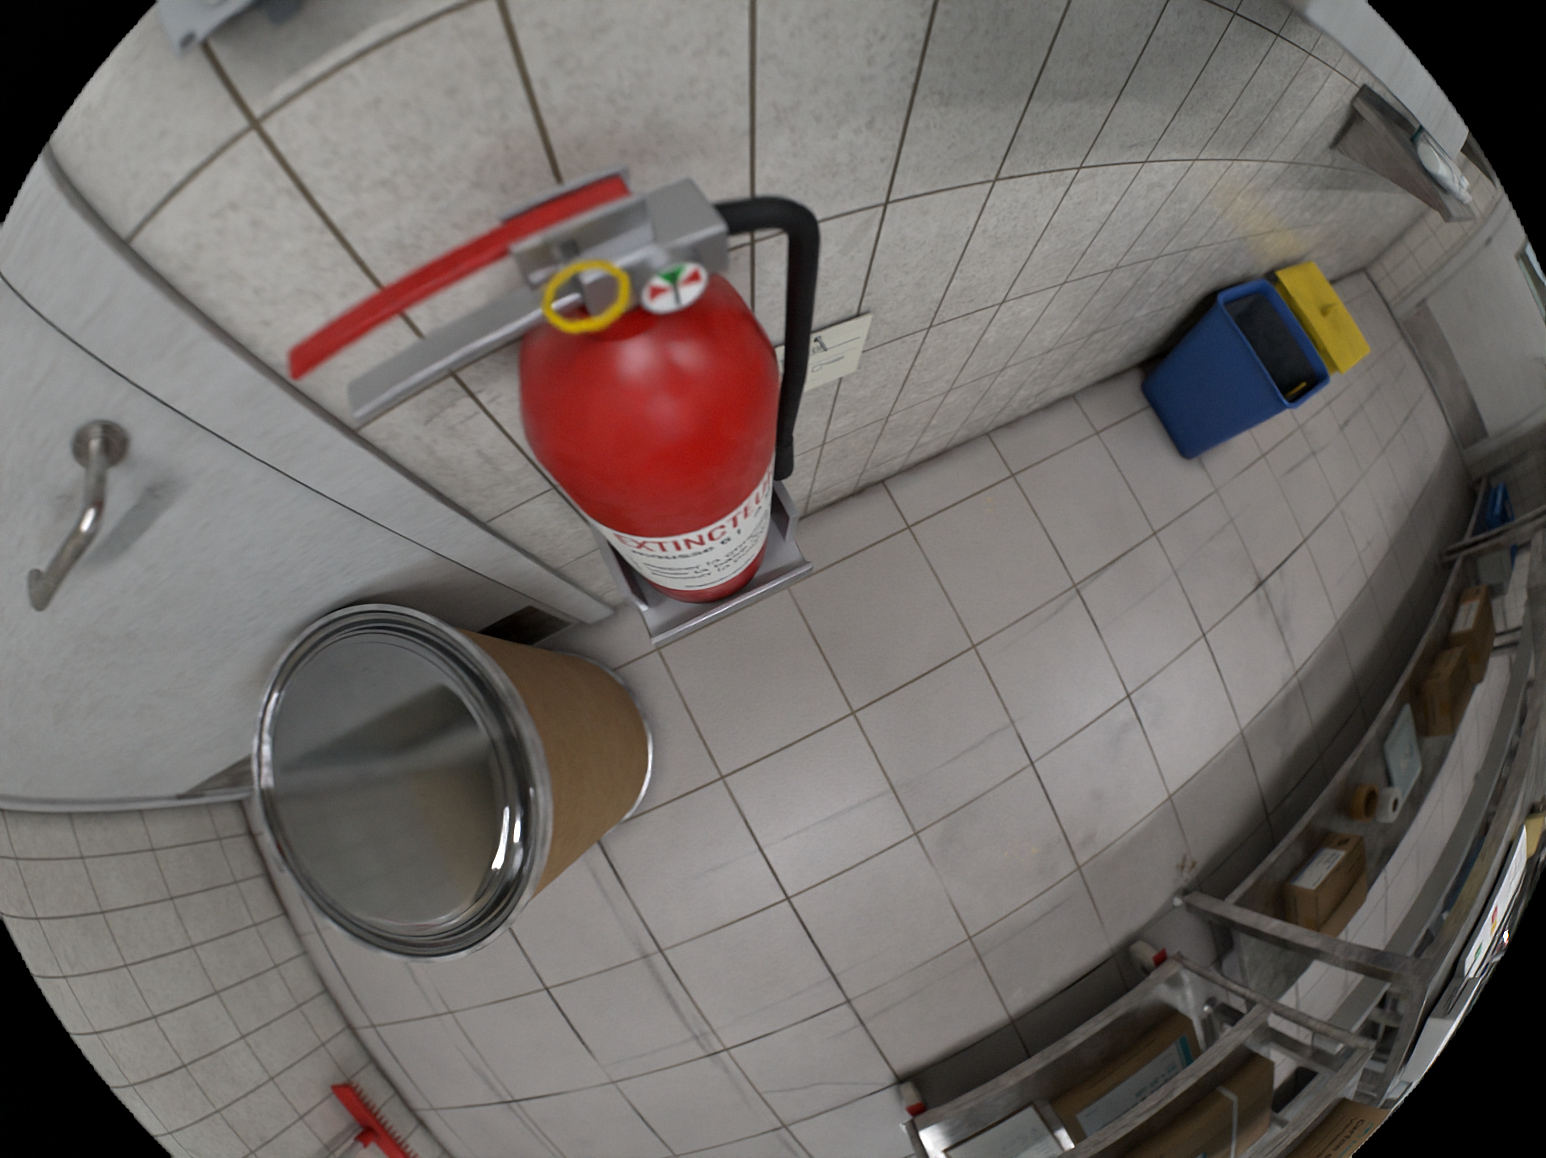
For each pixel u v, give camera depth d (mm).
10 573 166
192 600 395
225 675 557
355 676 558
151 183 108
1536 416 683
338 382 314
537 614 1018
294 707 547
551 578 845
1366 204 755
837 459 1006
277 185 168
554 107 222
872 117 313
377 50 139
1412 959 320
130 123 67
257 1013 717
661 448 289
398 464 431
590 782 728
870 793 1160
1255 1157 246
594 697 903
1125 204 531
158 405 218
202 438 268
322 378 301
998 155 391
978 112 333
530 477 573
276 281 217
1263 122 389
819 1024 1044
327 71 132
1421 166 264
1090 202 507
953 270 557
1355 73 229
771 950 1085
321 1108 659
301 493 387
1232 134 414
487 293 324
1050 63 289
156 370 189
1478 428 1238
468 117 202
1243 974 872
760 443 337
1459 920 252
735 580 615
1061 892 1108
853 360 656
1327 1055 479
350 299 263
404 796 532
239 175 147
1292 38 214
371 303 183
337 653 563
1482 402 1146
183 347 194
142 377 184
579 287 230
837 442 923
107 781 544
